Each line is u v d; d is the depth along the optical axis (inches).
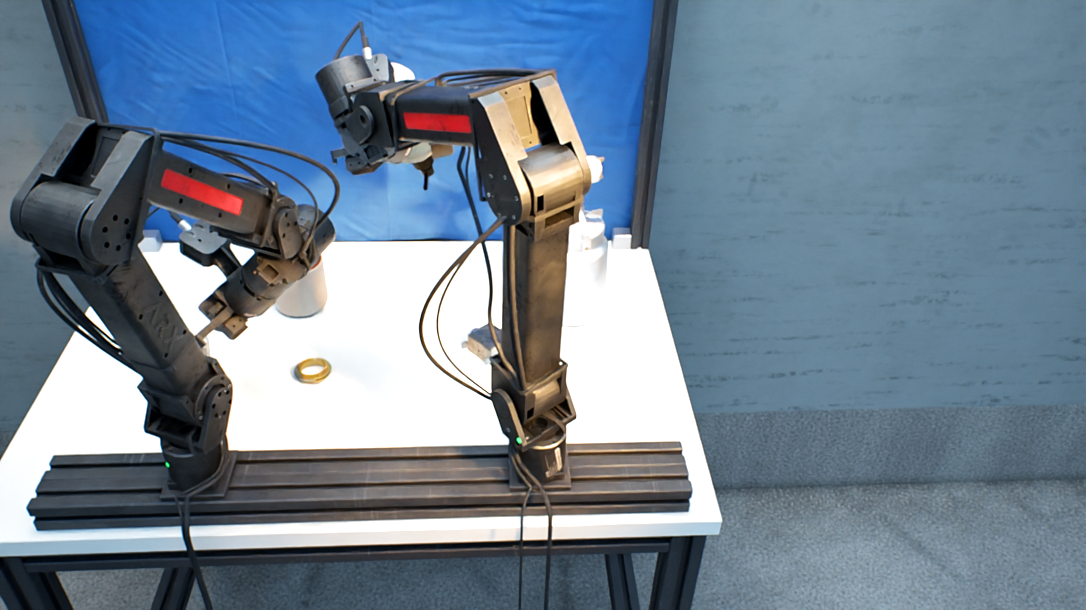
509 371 36.13
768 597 72.21
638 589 72.40
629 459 41.58
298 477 40.08
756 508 79.55
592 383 48.08
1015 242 66.50
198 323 51.12
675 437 45.04
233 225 36.19
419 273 55.77
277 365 48.45
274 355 49.10
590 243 48.62
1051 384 75.85
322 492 39.43
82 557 40.76
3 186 58.17
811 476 80.99
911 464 80.90
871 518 79.08
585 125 54.55
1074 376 75.45
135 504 38.62
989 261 67.41
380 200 56.76
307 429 44.68
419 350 49.82
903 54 56.85
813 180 62.04
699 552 42.86
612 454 42.14
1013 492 82.08
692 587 44.54
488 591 71.80
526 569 73.60
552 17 50.28
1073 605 72.64
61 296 31.79
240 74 51.44
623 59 52.16
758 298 68.06
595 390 47.65
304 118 53.20
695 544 42.47
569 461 41.36
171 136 30.09
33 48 52.92
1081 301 70.45
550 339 36.28
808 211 63.57
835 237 65.10
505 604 70.90
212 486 38.84
